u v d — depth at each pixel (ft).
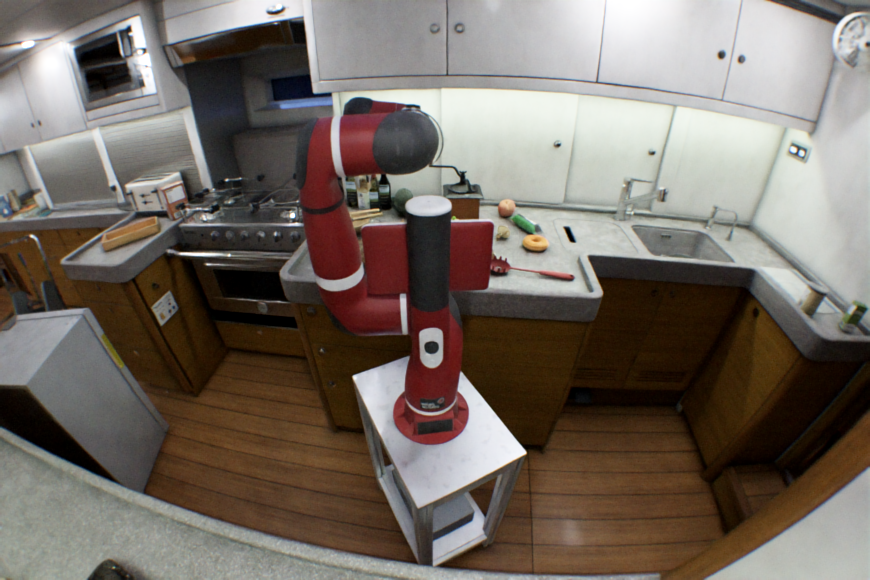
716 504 4.318
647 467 5.023
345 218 2.208
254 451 5.525
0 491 1.817
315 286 4.001
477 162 5.538
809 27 2.961
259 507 4.744
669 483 4.749
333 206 2.065
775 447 3.993
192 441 5.612
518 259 4.432
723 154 4.743
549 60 4.017
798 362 3.199
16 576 1.377
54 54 4.469
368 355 4.599
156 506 1.903
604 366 5.425
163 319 5.460
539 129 5.093
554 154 5.273
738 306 4.391
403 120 1.772
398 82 4.445
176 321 5.855
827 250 3.623
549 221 5.344
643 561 3.889
